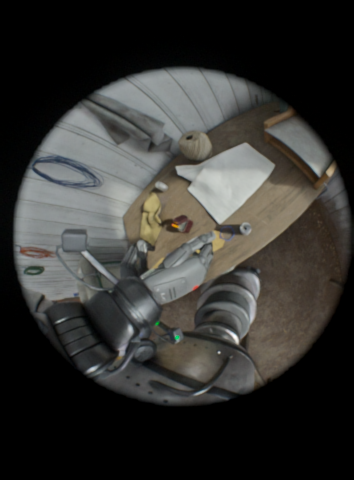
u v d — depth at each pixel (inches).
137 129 8.88
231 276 28.40
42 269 15.76
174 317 50.63
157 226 17.05
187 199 15.43
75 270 30.79
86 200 15.66
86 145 8.16
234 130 11.93
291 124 4.55
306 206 7.50
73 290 45.31
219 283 24.50
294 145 5.37
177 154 18.12
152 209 17.54
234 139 12.06
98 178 14.00
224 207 12.66
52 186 8.35
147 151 13.72
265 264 33.70
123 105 5.51
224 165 12.58
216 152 13.54
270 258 32.92
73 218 16.31
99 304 2.83
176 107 9.24
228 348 6.22
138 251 7.18
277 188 9.53
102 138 8.88
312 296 19.85
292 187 8.42
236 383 2.28
